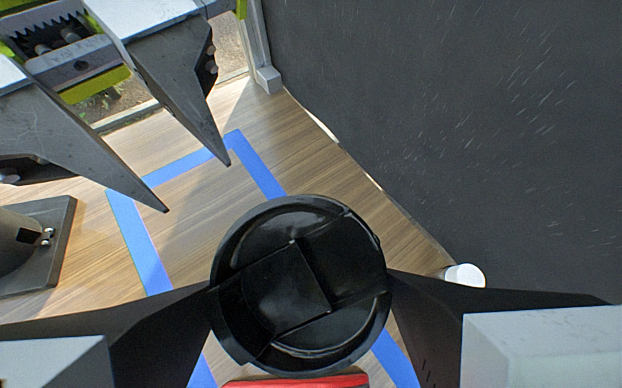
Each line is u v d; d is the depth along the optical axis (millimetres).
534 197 211
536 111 174
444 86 219
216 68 132
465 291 64
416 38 216
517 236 245
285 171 419
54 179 105
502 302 55
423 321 65
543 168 192
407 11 209
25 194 383
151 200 100
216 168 417
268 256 89
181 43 105
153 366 57
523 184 213
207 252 351
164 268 339
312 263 93
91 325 52
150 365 56
